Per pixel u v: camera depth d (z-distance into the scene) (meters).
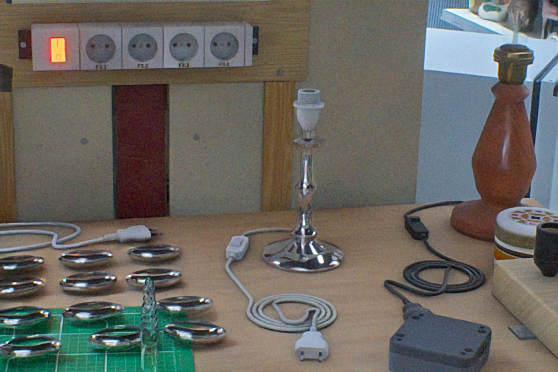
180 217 1.608
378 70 1.673
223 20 1.590
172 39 1.553
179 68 1.595
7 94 1.549
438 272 1.439
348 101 1.676
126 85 1.589
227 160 1.659
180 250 1.452
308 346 1.194
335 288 1.380
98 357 1.179
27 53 1.534
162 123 1.618
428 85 2.894
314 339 1.210
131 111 1.602
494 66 2.943
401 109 1.700
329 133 1.684
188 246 1.500
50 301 1.317
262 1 1.595
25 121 1.571
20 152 1.582
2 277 1.380
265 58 1.621
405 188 1.741
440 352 1.142
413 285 1.394
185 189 1.657
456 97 2.875
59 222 1.558
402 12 1.655
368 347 1.227
